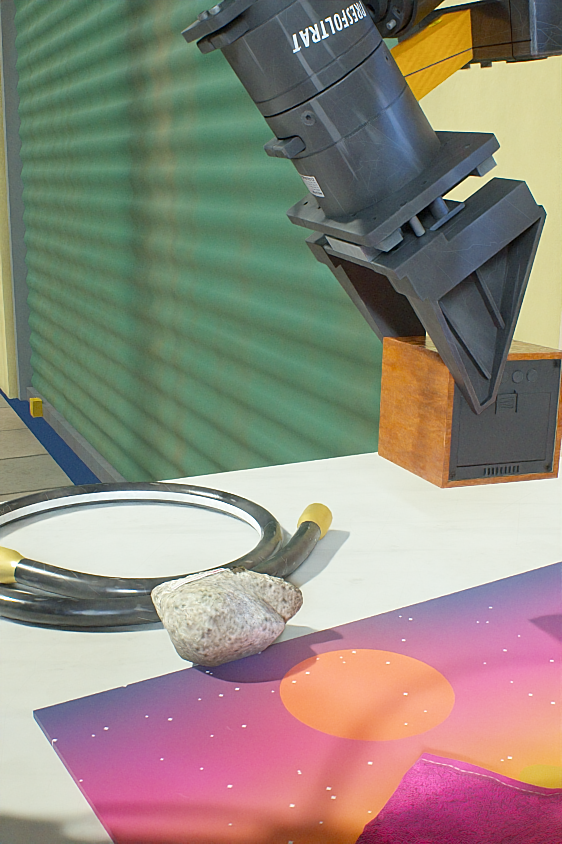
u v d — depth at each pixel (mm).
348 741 419
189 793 382
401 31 423
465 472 454
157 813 369
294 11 371
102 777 391
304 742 418
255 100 406
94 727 427
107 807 372
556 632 522
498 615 542
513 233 400
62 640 515
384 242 394
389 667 484
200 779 391
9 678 475
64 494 711
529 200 398
